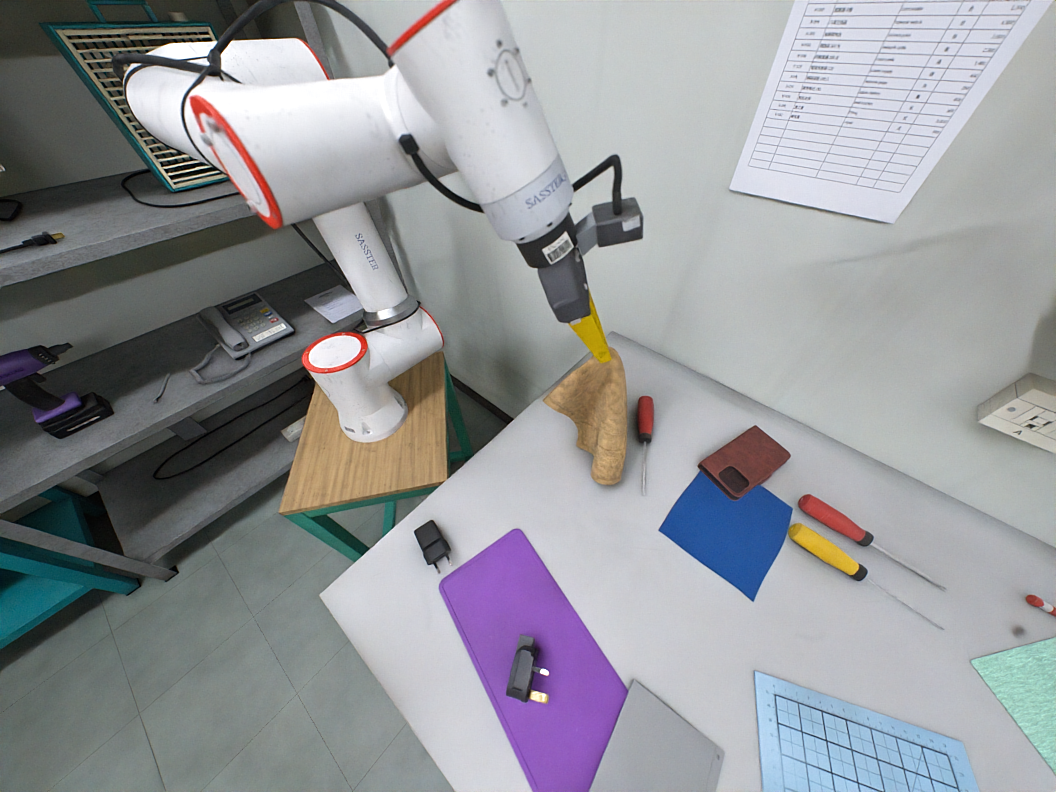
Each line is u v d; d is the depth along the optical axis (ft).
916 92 1.192
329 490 2.283
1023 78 1.054
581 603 1.506
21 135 2.755
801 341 1.913
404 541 1.662
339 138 0.804
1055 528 1.674
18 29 2.546
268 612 3.659
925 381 1.660
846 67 1.256
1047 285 1.258
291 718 3.129
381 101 0.858
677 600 1.521
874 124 1.292
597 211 1.038
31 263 2.171
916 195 1.332
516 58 0.735
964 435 1.688
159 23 2.447
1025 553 1.683
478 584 1.541
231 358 3.615
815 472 1.953
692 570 1.603
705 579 1.579
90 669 3.322
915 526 1.761
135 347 3.695
